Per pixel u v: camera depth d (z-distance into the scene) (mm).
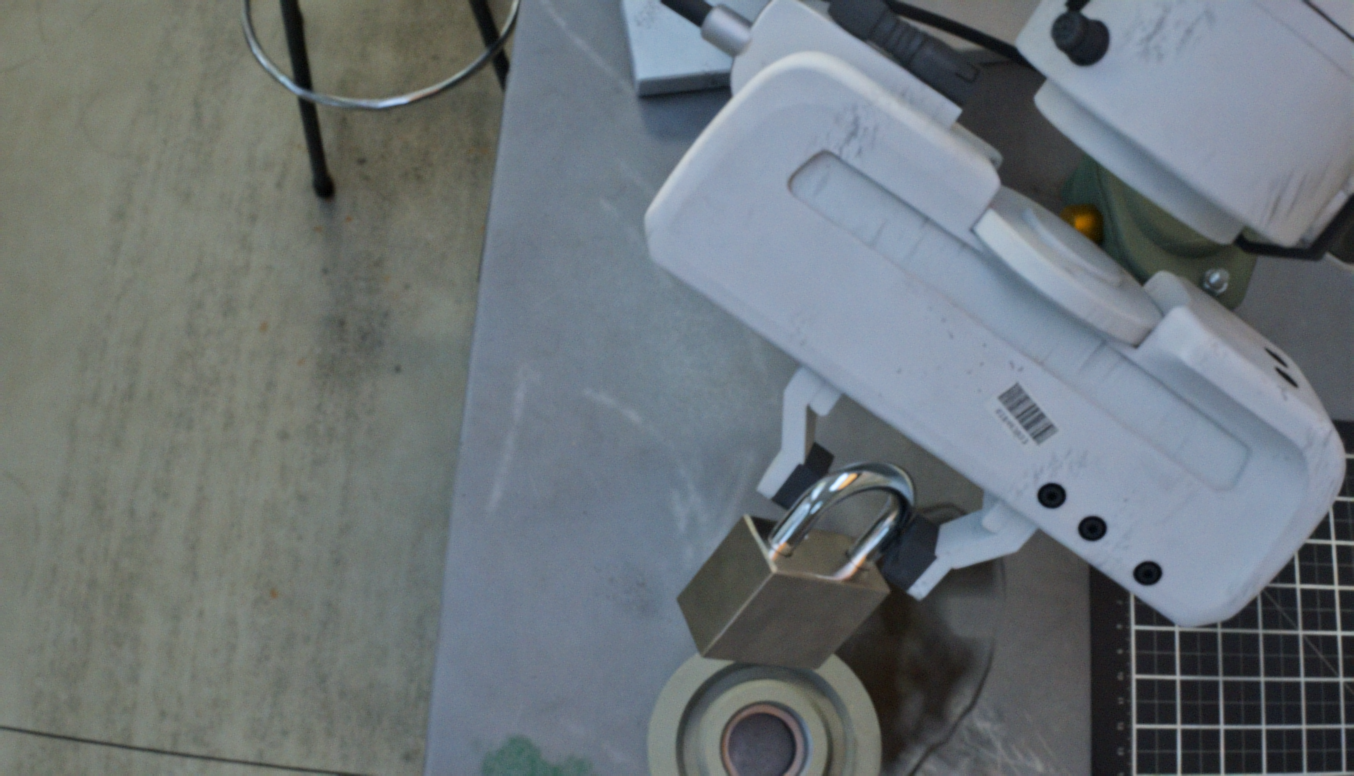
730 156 285
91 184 1537
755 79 279
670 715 497
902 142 272
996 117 633
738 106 281
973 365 288
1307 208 239
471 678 520
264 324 1495
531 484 550
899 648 539
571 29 629
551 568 539
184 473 1426
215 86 1598
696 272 300
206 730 1333
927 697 533
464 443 554
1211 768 529
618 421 563
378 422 1468
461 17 1661
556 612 533
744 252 294
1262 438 269
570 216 594
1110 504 290
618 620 534
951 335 287
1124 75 231
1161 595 296
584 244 590
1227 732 535
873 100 271
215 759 1331
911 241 283
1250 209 233
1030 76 644
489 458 552
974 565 554
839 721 507
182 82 1596
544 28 628
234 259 1519
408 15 1656
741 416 568
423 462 1457
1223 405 267
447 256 1544
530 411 561
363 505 1434
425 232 1553
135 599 1373
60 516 1395
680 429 564
